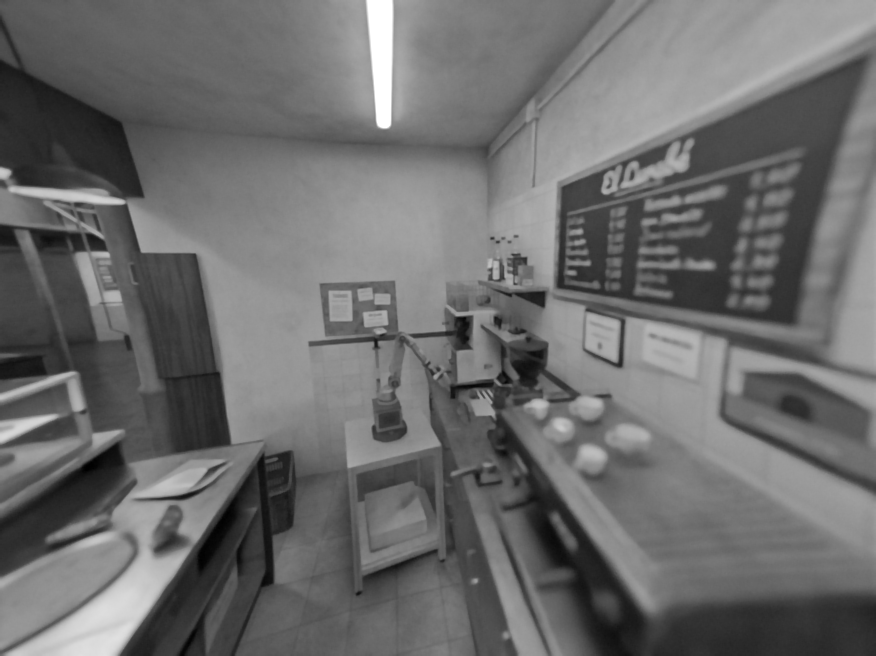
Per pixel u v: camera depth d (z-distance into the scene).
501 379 2.115
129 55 1.685
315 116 2.198
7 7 1.495
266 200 2.644
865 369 0.737
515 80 1.825
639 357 1.268
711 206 0.959
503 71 1.735
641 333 1.249
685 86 1.070
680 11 1.098
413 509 2.304
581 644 0.870
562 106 1.709
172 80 1.859
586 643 0.872
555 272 1.761
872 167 0.704
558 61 1.688
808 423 0.808
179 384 2.755
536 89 1.935
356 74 1.722
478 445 1.849
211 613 1.773
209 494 1.598
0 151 1.756
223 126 2.404
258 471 2.026
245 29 1.444
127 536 1.411
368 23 1.384
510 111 2.192
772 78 0.862
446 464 2.301
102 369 6.577
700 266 0.993
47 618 1.174
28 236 5.983
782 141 0.818
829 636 0.648
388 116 2.082
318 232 2.746
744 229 0.885
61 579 1.290
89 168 2.147
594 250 1.446
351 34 1.444
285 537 2.482
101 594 1.219
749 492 0.870
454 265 2.995
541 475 0.945
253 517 1.973
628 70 1.286
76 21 1.510
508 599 1.076
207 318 2.680
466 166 2.859
